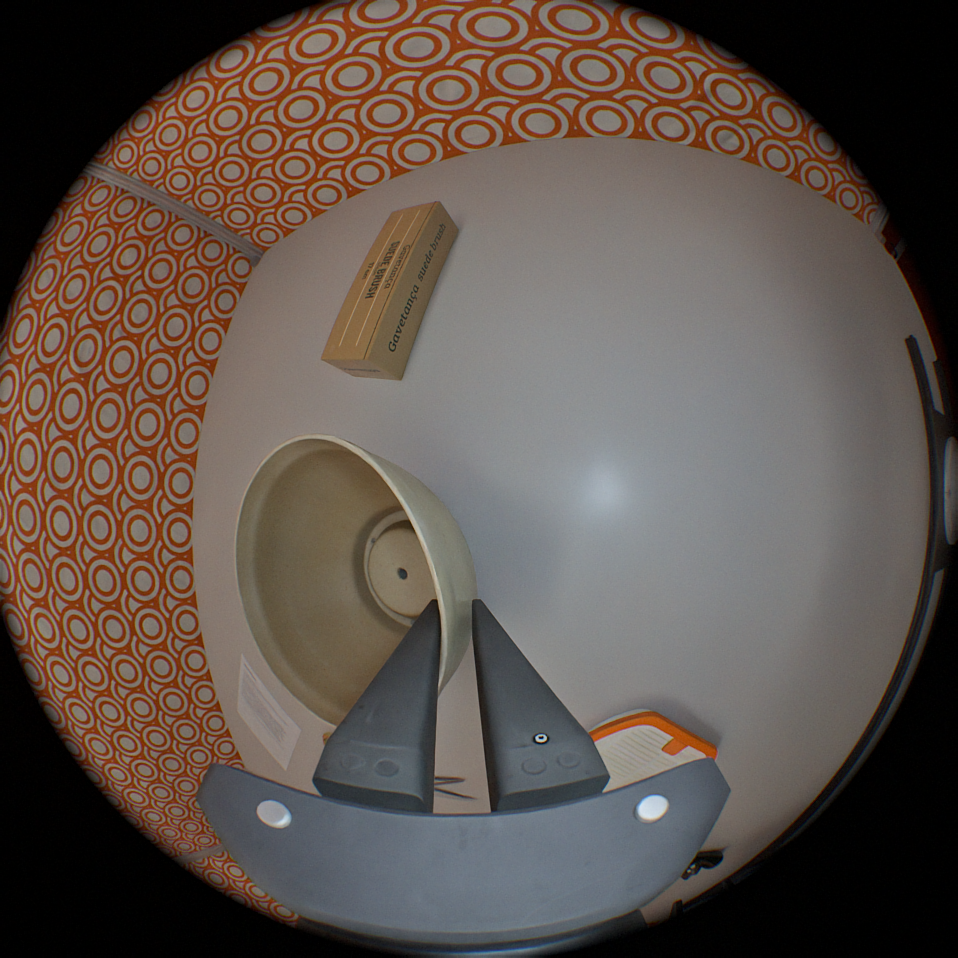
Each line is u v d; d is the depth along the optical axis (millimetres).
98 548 212
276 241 439
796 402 136
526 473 210
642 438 184
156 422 337
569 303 211
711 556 157
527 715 56
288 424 310
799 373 134
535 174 237
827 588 106
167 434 362
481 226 250
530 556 202
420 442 242
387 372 238
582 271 209
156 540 337
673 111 115
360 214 335
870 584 76
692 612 156
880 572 69
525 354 219
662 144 178
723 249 160
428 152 281
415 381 251
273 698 292
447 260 258
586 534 190
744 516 150
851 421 106
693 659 149
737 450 156
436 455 235
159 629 304
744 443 154
